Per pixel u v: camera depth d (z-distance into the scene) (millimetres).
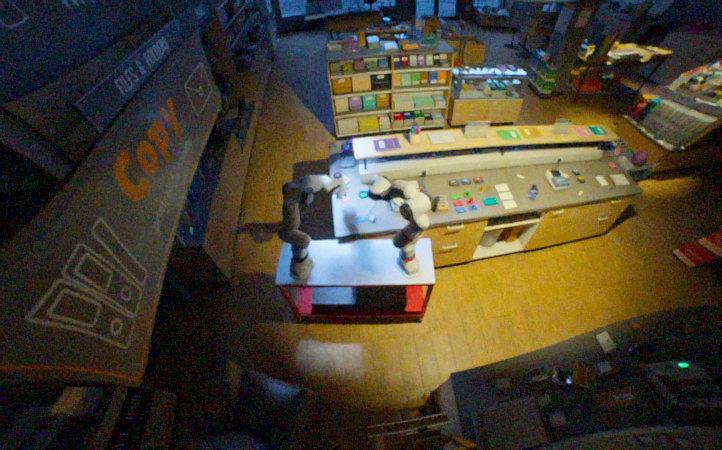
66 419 1600
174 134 578
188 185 633
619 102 5319
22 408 1666
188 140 642
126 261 399
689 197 3591
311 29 8172
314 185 1986
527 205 2516
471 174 2773
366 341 2777
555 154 2755
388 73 3895
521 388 1623
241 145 4077
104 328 333
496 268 3156
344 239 2504
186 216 2675
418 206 1719
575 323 2668
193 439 1650
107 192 372
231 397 1916
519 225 2976
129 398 1812
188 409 2361
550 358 1712
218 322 2928
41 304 268
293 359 2691
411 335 2786
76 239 312
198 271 2900
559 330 2651
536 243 3048
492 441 1285
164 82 534
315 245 2441
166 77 541
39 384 2529
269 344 2784
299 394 1869
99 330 325
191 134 657
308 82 5885
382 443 1561
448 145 2487
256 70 5044
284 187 1918
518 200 2556
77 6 1831
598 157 2834
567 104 5206
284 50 7197
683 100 3365
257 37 5638
